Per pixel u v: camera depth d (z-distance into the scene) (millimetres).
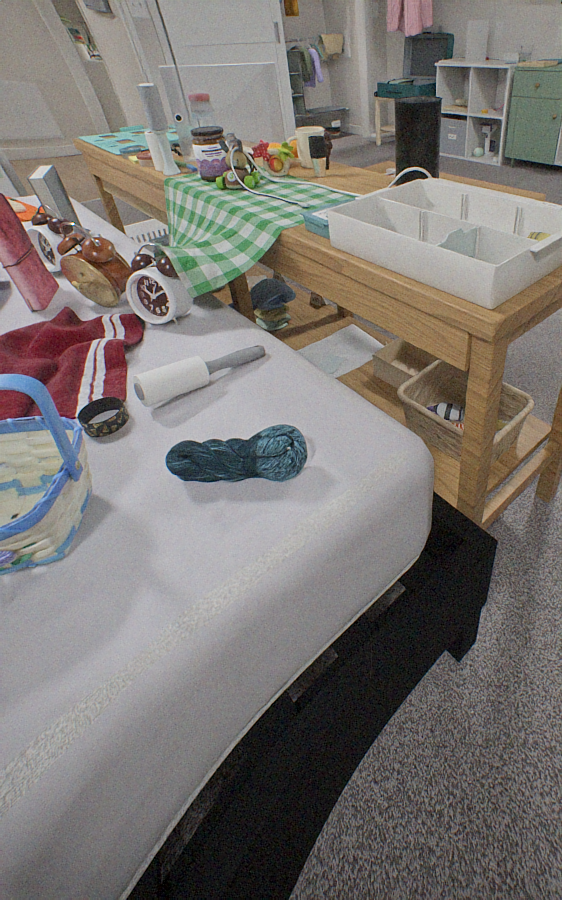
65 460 510
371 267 797
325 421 720
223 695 534
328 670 687
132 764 475
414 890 783
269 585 532
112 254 966
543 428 1165
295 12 4536
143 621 490
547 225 814
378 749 869
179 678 476
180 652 477
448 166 4166
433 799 829
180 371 750
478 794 833
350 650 690
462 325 683
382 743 875
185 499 613
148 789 508
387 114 5307
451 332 712
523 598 1067
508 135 3892
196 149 1220
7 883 432
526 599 1065
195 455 605
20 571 548
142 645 475
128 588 519
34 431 577
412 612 701
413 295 735
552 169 3952
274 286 1534
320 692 624
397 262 761
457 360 729
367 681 632
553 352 1830
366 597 693
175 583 521
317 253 889
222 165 1246
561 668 957
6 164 3303
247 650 535
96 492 628
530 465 1097
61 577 536
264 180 1261
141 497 618
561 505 1263
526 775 849
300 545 563
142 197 1518
